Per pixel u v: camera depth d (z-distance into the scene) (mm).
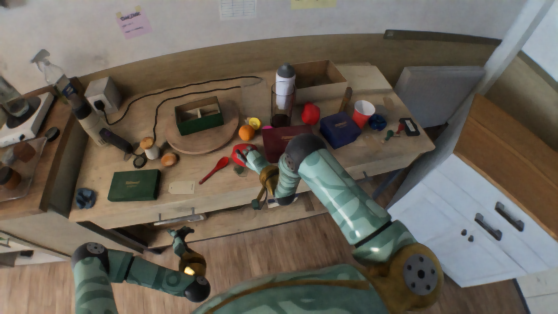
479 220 800
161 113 922
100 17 676
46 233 759
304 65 987
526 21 914
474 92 1468
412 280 210
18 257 1116
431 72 1174
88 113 697
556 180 687
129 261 360
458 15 950
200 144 792
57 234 787
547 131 1021
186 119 856
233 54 968
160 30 793
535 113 1086
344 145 821
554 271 785
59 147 690
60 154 691
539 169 723
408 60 1188
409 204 1162
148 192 687
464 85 1337
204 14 788
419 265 218
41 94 789
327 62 1003
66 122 748
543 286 842
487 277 932
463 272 1066
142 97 981
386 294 203
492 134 834
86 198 693
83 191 672
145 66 903
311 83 996
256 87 1004
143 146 723
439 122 1697
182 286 394
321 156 328
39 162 643
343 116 818
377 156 794
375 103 953
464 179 809
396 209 1262
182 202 710
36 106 737
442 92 1355
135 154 791
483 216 808
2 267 1044
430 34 1032
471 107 934
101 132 764
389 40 1050
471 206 840
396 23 967
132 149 806
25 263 1101
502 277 847
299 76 1034
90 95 826
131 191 688
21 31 591
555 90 910
